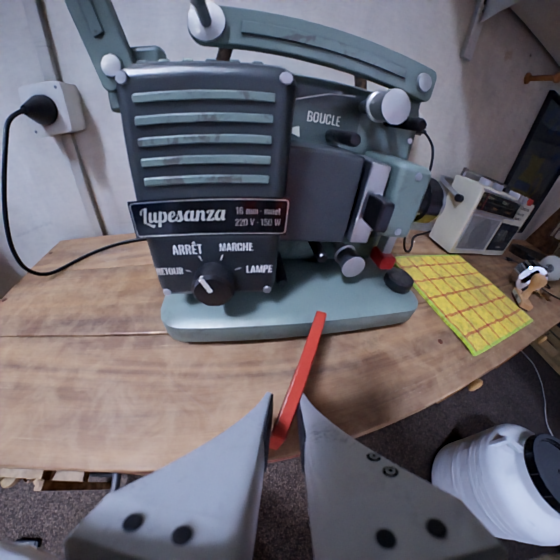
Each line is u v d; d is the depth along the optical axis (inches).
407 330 9.45
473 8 7.80
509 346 8.75
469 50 9.38
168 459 4.59
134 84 2.70
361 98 5.61
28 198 10.21
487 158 16.32
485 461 15.03
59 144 9.09
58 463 3.65
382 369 7.75
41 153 8.96
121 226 13.98
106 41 3.06
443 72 10.76
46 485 10.17
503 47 9.43
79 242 12.44
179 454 4.76
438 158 15.68
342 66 4.42
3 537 10.07
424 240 18.33
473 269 14.97
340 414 6.29
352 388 7.08
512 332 9.38
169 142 3.51
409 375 7.53
